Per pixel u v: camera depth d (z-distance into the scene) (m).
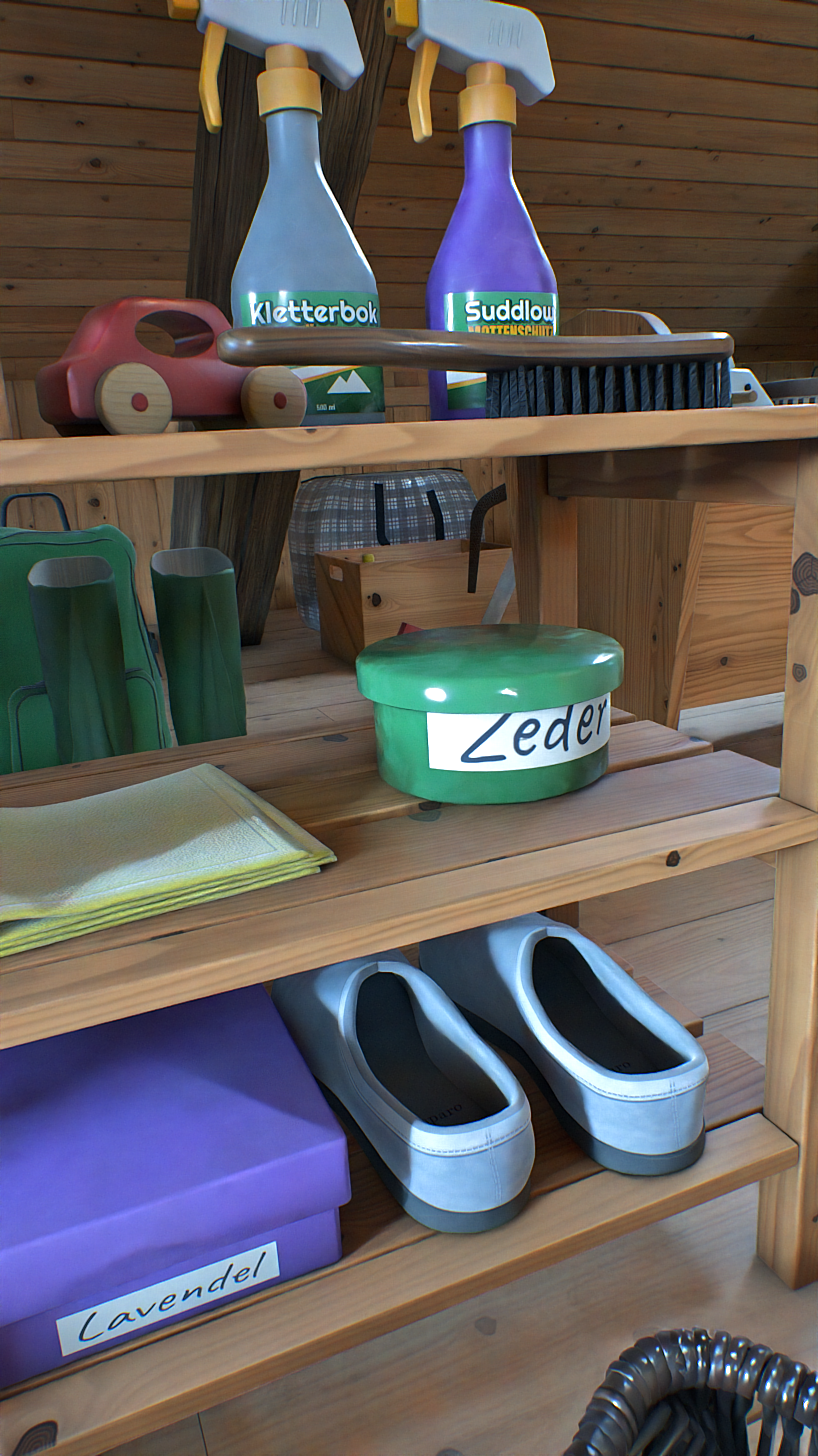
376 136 2.191
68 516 2.775
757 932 0.950
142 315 0.427
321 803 0.524
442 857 0.447
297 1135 0.447
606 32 2.091
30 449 0.301
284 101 0.503
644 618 1.160
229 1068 0.499
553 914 0.762
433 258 2.611
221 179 1.528
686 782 0.526
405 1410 0.498
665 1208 0.495
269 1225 0.437
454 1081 0.562
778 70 2.310
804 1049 0.512
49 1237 0.397
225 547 2.130
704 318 3.211
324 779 0.563
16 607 1.302
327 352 0.387
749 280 3.074
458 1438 0.483
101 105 1.953
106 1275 0.411
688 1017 0.644
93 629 1.001
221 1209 0.426
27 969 0.369
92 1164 0.436
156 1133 0.454
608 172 2.478
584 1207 0.490
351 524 2.449
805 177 2.688
